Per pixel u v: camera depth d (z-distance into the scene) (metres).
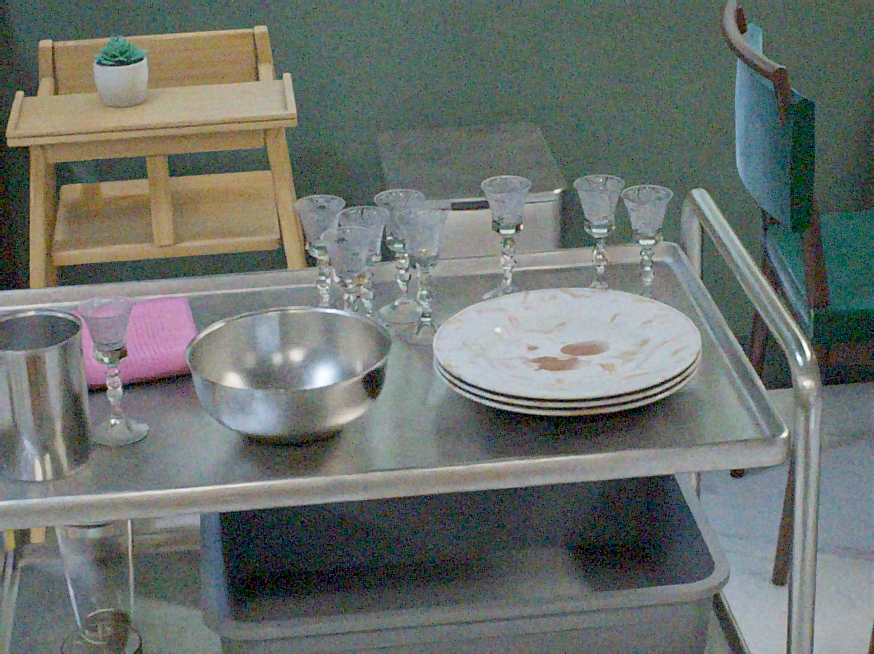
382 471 1.936
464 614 2.075
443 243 3.392
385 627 2.072
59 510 1.914
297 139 3.725
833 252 3.374
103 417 2.112
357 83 3.697
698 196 2.347
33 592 2.436
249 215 3.402
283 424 1.979
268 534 2.431
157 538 2.507
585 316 2.220
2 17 3.585
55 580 2.459
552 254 2.419
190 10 3.615
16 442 1.975
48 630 2.358
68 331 2.020
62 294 2.374
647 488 2.437
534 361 2.133
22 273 3.767
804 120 3.046
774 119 3.099
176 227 3.364
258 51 3.498
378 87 3.704
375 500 2.432
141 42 3.475
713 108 3.786
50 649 2.321
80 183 3.714
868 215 3.519
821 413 1.965
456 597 2.381
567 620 2.105
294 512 2.427
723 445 1.961
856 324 3.165
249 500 1.931
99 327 2.007
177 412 2.116
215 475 1.988
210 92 3.318
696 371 2.102
